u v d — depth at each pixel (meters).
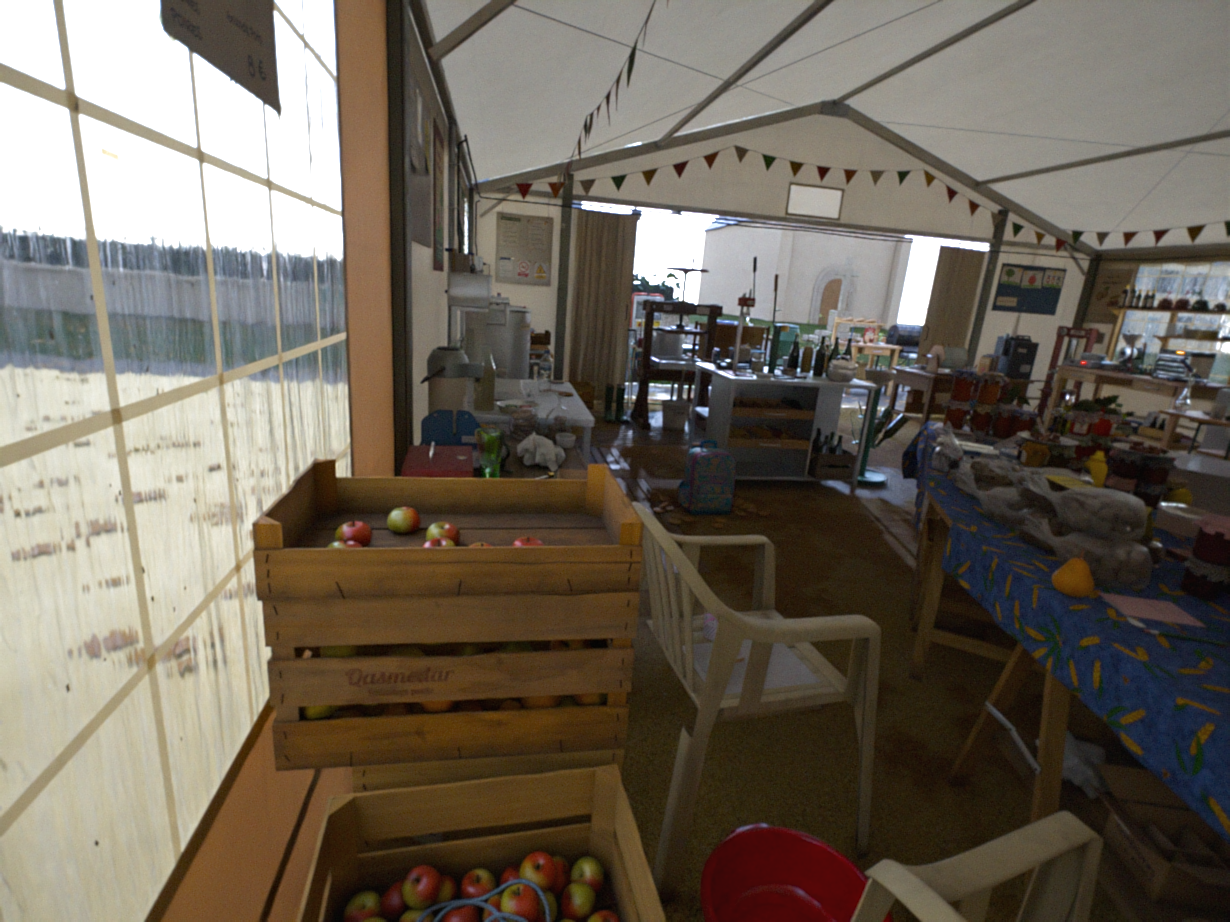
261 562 0.761
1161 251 7.217
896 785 1.784
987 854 0.805
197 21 0.690
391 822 0.849
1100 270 7.896
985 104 5.824
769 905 1.396
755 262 4.184
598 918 0.828
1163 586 1.431
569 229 6.754
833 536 3.678
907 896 0.585
